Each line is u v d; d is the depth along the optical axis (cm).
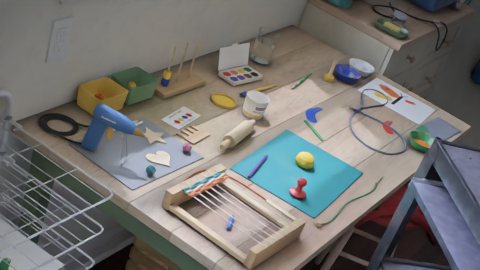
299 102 275.5
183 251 207.6
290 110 269.0
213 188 220.8
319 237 217.8
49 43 211.0
